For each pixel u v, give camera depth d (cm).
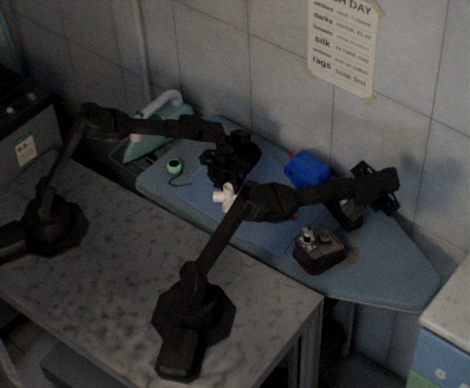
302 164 232.9
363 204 188.4
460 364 179.3
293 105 238.9
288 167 235.5
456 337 175.7
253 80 244.3
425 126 208.3
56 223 220.7
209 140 215.4
